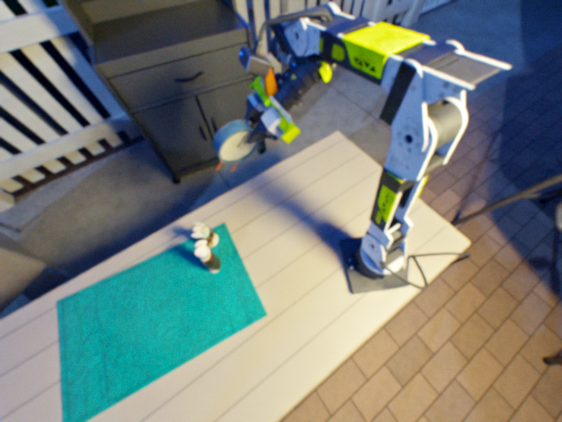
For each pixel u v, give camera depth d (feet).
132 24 3.105
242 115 4.029
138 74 2.890
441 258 1.964
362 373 3.132
